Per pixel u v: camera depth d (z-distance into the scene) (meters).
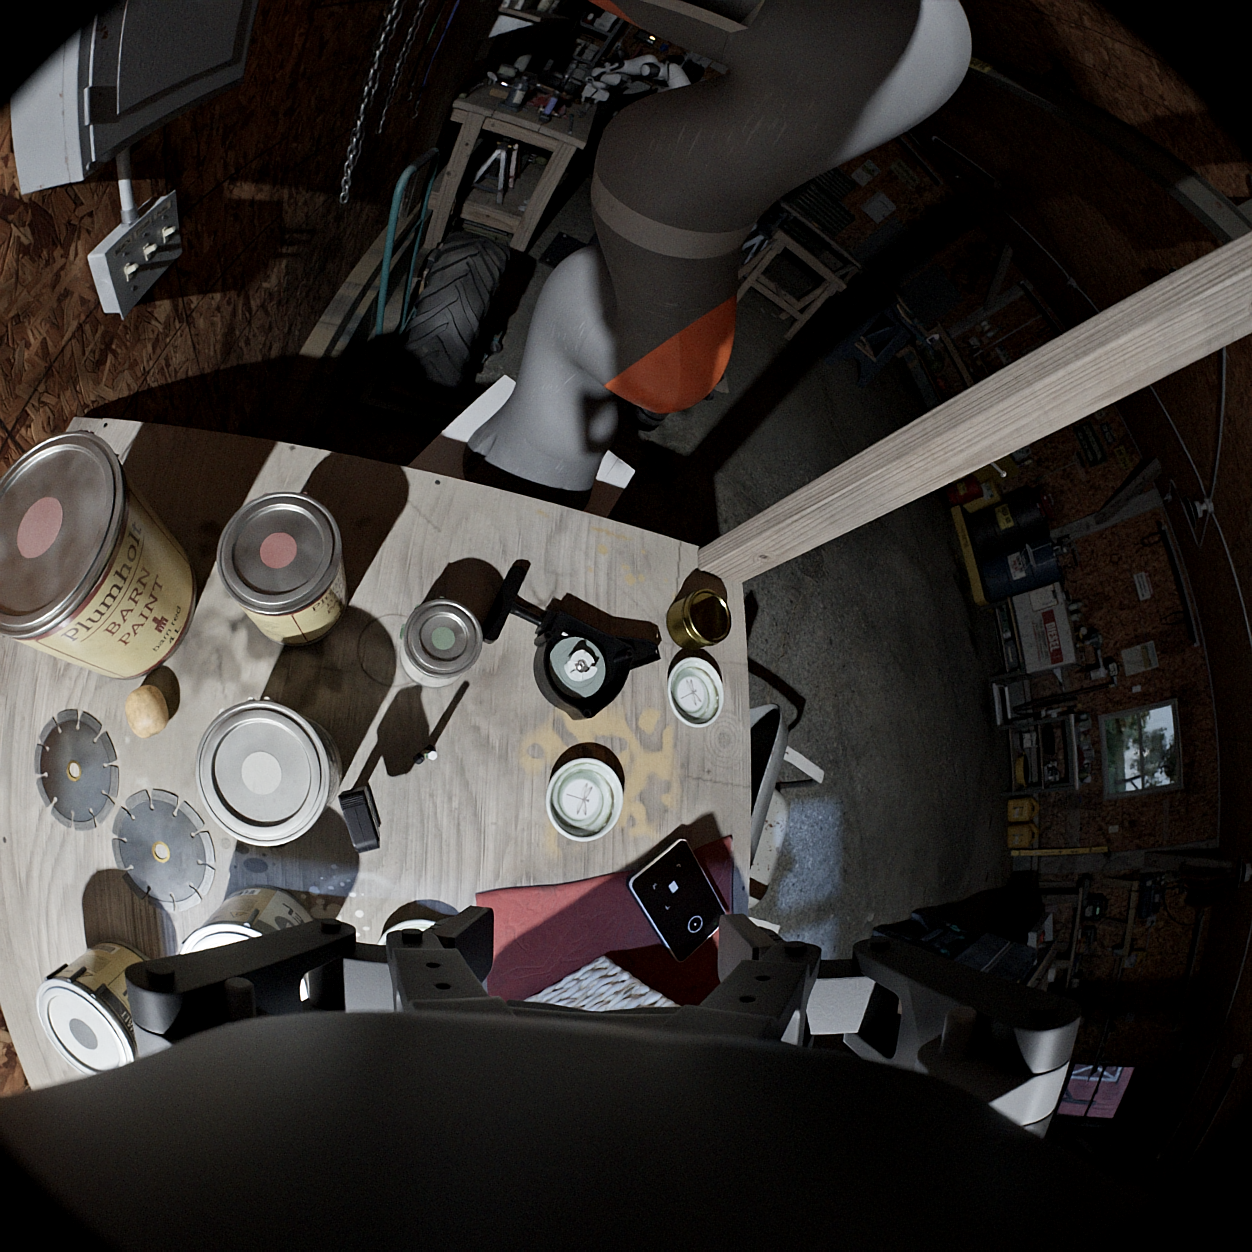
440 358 1.230
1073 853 2.915
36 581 0.158
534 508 0.585
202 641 0.360
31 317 0.145
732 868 0.588
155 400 0.482
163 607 0.293
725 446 2.435
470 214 1.687
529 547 0.568
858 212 4.576
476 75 1.147
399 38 0.435
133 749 0.296
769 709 0.963
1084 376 0.222
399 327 1.498
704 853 0.573
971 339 4.655
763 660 2.136
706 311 0.348
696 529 2.138
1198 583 1.909
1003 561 3.892
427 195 0.982
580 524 0.613
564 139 1.285
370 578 0.465
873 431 3.722
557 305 0.429
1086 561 3.392
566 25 1.684
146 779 0.297
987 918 3.009
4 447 0.181
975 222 3.964
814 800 2.092
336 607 0.398
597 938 0.477
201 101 0.132
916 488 0.434
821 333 3.911
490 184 1.729
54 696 0.251
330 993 0.068
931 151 2.726
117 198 0.167
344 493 0.469
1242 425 0.523
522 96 1.109
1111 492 3.060
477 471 0.688
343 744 0.411
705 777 0.607
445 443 0.712
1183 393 1.012
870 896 2.164
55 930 0.177
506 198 1.745
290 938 0.066
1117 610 3.017
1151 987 1.458
